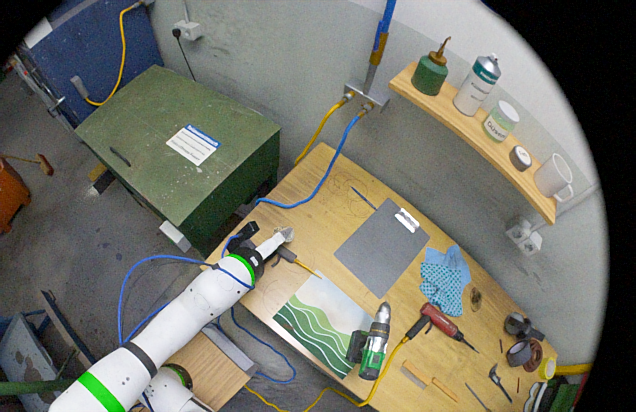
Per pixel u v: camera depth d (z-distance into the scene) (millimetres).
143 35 1134
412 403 884
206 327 1575
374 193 1102
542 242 703
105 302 1840
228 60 1127
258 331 1793
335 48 754
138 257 1928
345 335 954
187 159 1079
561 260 662
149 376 586
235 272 689
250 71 1115
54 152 2240
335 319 970
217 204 1148
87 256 1933
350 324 964
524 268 855
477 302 977
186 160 1078
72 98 1084
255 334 1789
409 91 570
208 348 1069
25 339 1332
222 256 731
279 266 1025
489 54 425
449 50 504
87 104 1195
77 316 1809
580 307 669
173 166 1072
